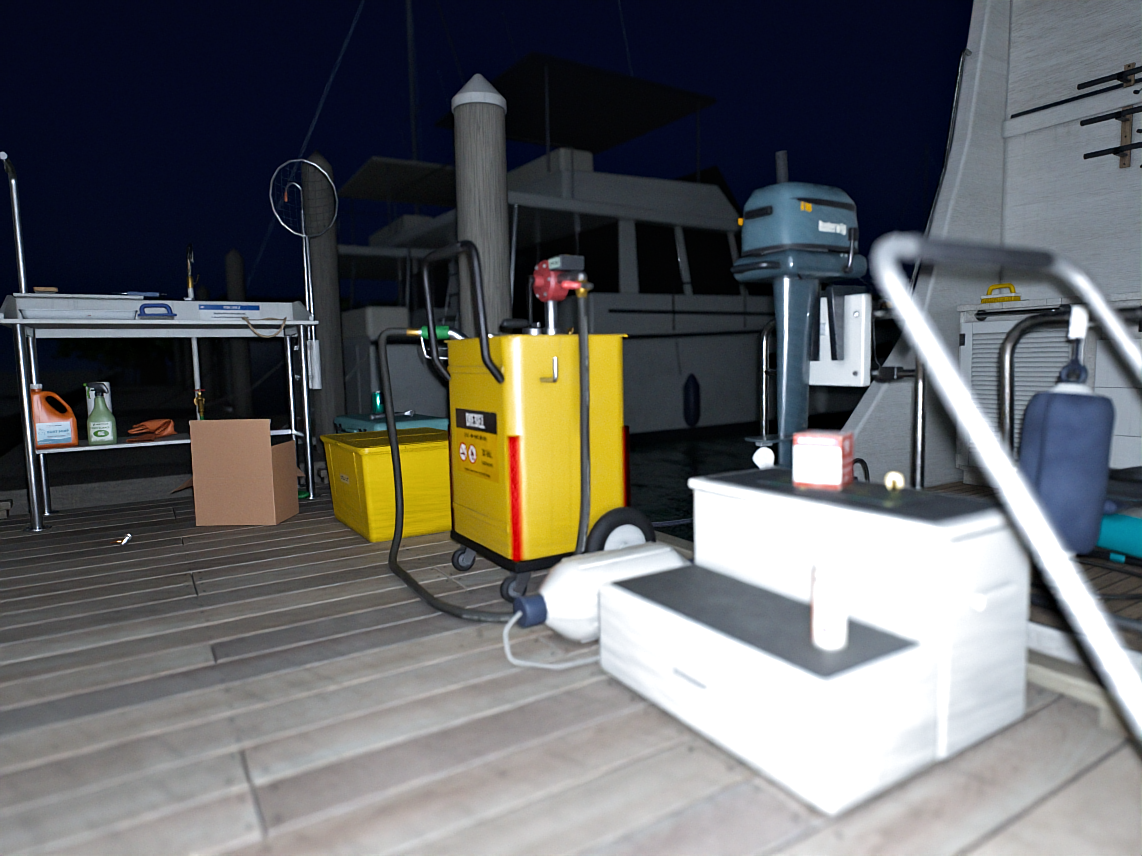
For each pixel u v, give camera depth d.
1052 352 3.175
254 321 3.407
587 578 1.682
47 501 3.385
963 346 3.503
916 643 1.181
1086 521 1.560
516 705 1.430
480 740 1.295
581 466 1.979
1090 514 1.562
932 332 0.798
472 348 2.099
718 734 1.243
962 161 3.632
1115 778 1.138
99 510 3.462
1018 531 1.269
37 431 3.096
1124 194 3.371
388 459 2.691
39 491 3.067
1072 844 0.990
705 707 1.267
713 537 1.623
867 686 1.070
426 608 1.987
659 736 1.293
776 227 2.045
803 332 2.164
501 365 1.943
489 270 4.009
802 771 1.085
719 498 1.597
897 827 1.034
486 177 3.963
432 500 2.811
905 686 1.119
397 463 2.513
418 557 2.513
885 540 1.245
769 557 1.481
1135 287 3.359
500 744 1.280
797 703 1.084
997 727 1.277
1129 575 2.131
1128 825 1.026
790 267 2.014
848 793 1.062
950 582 1.167
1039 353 3.219
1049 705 1.374
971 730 1.232
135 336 3.632
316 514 3.246
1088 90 3.467
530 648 1.699
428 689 1.500
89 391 3.361
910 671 1.124
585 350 1.989
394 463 2.513
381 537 2.719
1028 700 1.395
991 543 1.224
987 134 3.716
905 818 1.053
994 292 3.854
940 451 3.691
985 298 3.463
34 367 3.323
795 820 1.053
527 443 1.948
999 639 1.260
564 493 2.022
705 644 1.256
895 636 1.211
